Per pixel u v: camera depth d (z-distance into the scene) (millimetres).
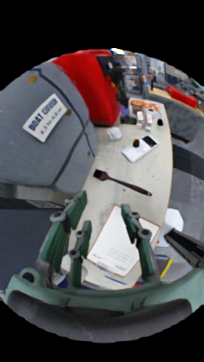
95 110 293
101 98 217
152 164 358
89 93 192
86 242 111
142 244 69
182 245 495
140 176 367
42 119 104
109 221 375
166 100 488
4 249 98
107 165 406
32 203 273
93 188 411
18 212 157
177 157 1114
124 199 374
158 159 352
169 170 336
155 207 340
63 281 1182
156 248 1079
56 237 51
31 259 183
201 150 953
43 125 114
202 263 190
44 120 109
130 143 390
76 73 82
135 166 376
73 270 70
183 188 1062
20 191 764
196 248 334
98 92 186
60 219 67
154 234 324
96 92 185
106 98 225
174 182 1110
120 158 395
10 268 93
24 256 159
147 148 354
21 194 747
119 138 402
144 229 84
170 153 338
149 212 344
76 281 59
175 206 1078
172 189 1112
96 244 377
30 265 172
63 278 1253
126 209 126
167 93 427
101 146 424
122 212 134
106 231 373
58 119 136
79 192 126
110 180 396
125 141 397
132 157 368
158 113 332
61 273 1385
